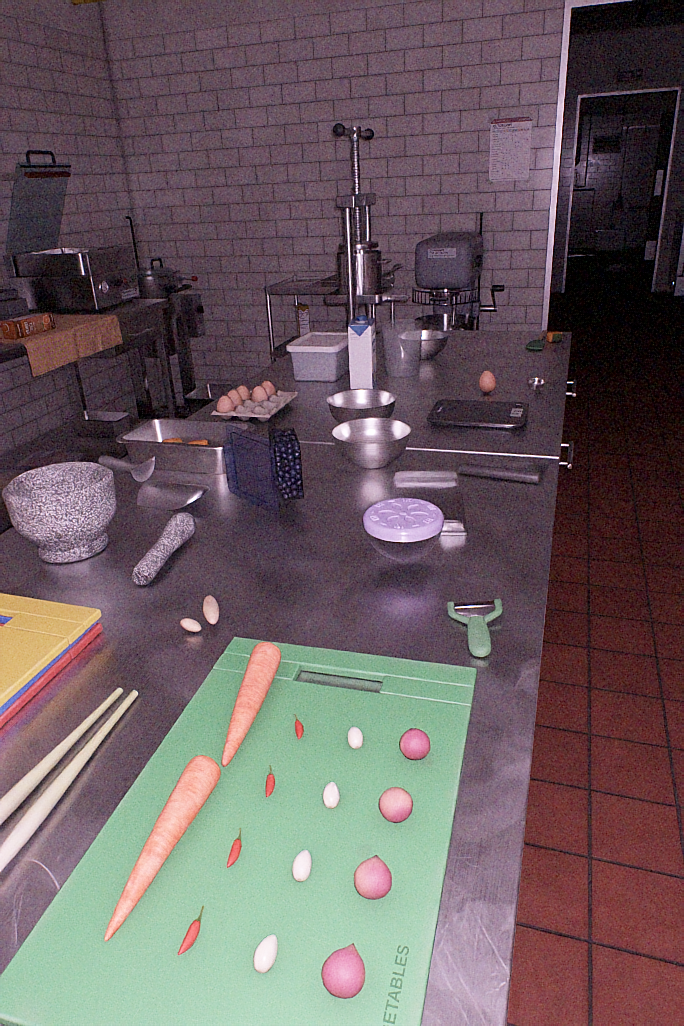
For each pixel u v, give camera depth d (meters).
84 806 0.661
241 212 4.291
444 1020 0.479
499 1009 0.484
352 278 2.309
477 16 3.520
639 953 1.380
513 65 3.560
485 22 3.520
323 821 0.618
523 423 1.546
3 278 3.536
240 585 1.012
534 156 3.698
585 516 3.116
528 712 0.747
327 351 1.952
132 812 0.637
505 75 3.588
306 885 0.563
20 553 1.137
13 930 0.553
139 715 0.772
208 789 0.635
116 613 0.961
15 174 3.164
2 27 3.396
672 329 6.507
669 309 7.397
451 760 0.675
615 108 12.251
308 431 1.621
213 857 0.590
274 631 0.904
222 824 0.620
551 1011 1.293
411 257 4.099
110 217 4.296
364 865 0.548
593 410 4.462
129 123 4.272
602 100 12.260
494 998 0.490
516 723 0.733
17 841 0.612
